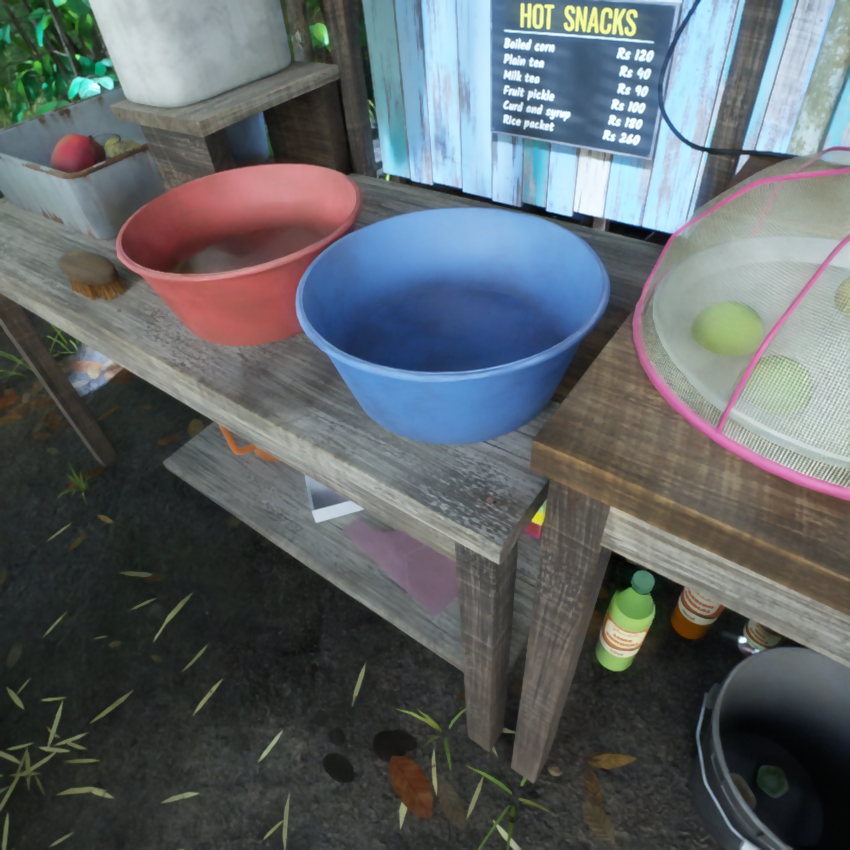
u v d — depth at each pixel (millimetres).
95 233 970
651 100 1797
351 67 952
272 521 1066
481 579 582
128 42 805
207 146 833
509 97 2070
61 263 839
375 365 485
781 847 664
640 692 1058
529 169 2218
